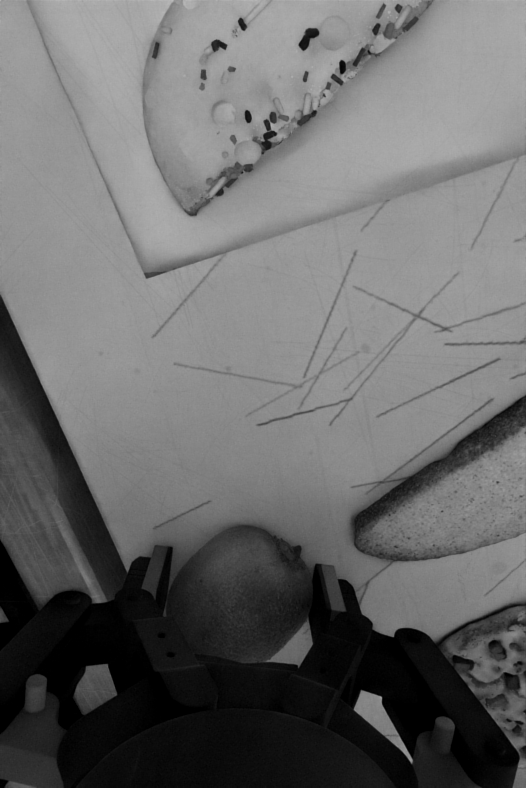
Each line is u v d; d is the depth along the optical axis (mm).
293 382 234
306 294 219
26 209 211
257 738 121
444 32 183
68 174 205
